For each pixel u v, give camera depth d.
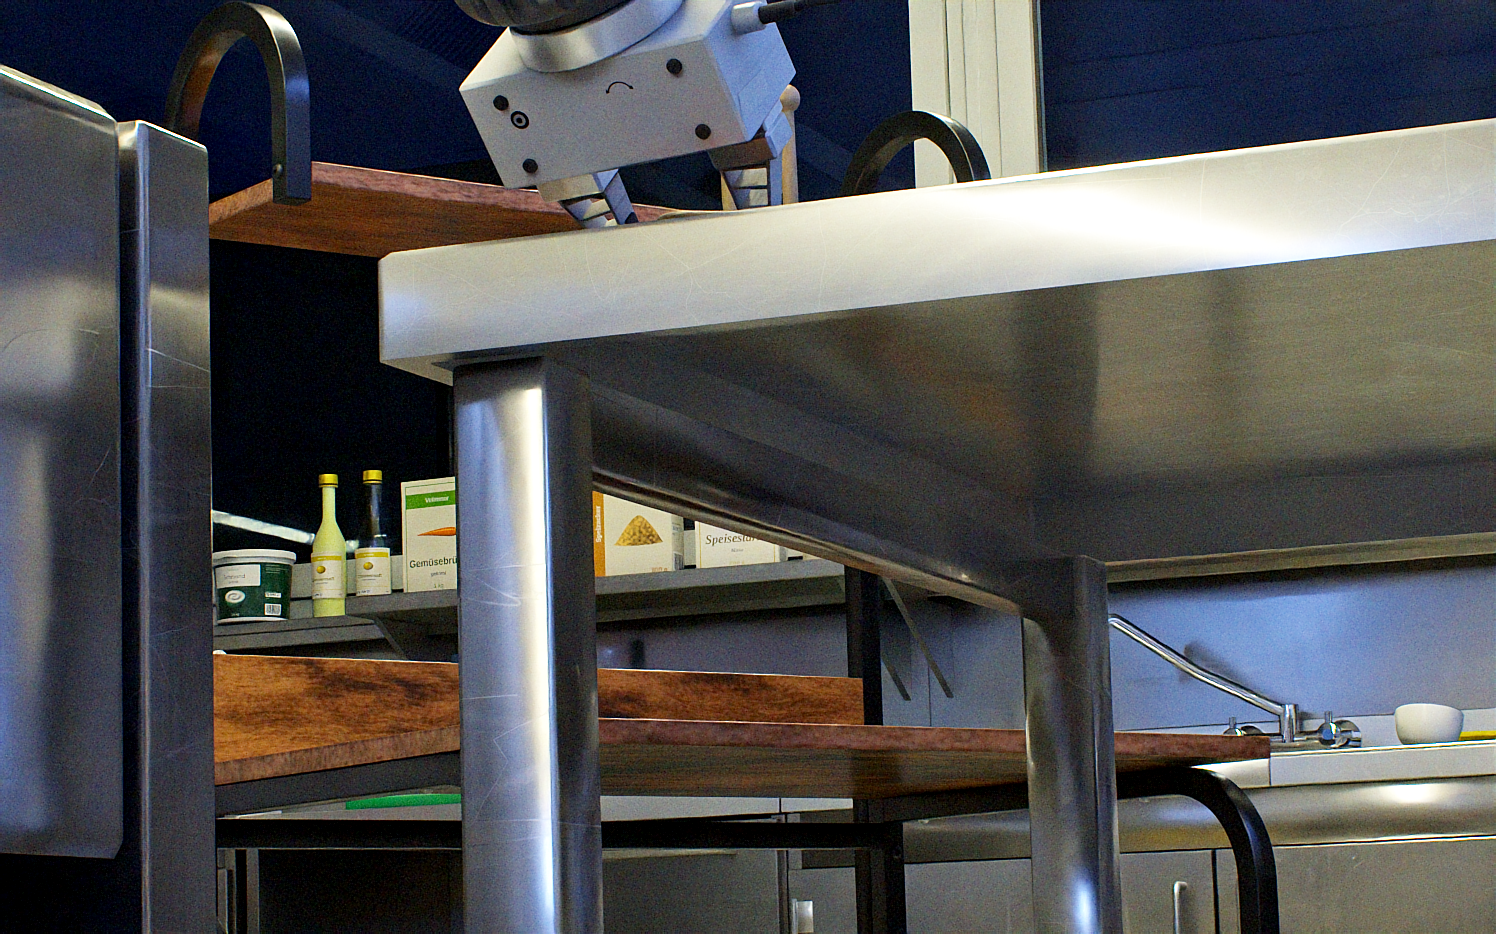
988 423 1.724
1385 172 1.166
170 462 1.256
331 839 2.382
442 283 1.293
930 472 1.839
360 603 5.848
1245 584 5.639
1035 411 1.694
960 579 1.748
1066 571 1.920
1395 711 4.993
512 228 2.431
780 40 1.380
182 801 1.244
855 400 1.646
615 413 1.370
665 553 5.782
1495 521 1.895
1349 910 4.822
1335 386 1.651
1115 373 1.597
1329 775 4.853
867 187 2.747
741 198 1.396
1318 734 5.432
